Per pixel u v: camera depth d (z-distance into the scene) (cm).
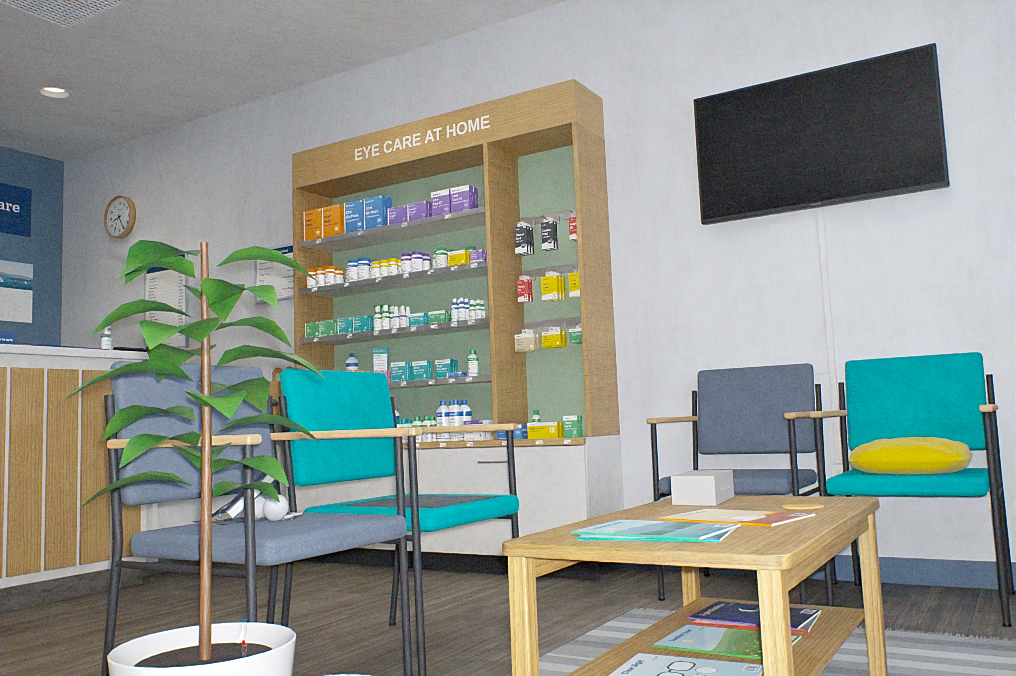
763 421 349.1
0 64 473.1
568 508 364.4
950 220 331.0
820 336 352.8
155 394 219.6
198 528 208.3
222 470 231.5
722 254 376.6
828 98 350.3
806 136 353.8
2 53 459.8
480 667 240.0
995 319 320.8
